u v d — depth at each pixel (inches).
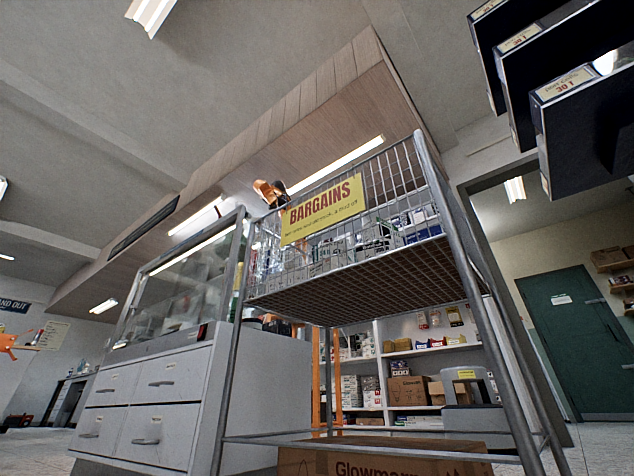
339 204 29.08
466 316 88.72
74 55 95.38
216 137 124.96
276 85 105.38
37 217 173.43
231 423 30.75
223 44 93.28
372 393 88.93
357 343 105.57
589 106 21.32
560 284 172.92
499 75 29.31
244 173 110.40
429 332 93.61
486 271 32.84
